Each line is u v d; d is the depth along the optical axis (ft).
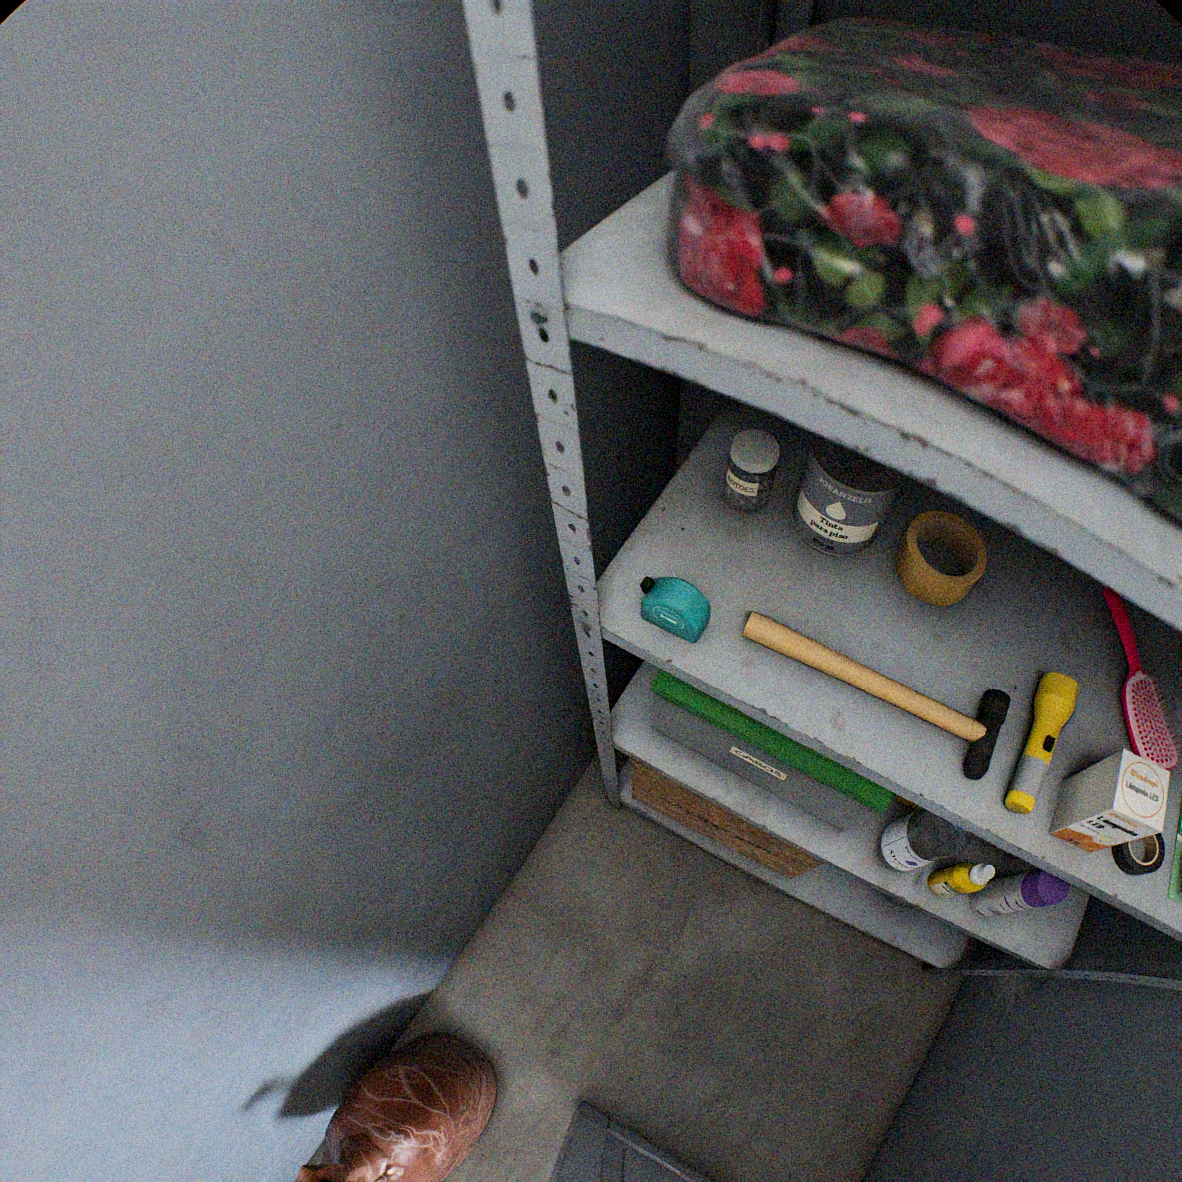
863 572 2.321
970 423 0.946
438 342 1.493
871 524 2.185
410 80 0.970
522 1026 4.290
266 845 1.776
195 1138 2.037
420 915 3.342
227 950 1.774
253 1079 2.307
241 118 0.758
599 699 3.228
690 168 0.879
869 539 2.287
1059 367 0.775
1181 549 0.809
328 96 0.858
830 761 2.703
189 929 1.554
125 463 0.914
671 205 1.019
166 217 0.753
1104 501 0.861
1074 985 2.810
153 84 0.634
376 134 0.993
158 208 0.734
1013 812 1.845
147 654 1.127
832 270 0.894
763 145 0.782
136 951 1.363
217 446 1.083
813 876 4.360
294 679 1.600
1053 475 0.890
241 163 0.807
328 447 1.350
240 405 1.086
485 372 1.718
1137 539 0.823
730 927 4.579
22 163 0.568
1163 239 0.583
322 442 1.327
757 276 0.963
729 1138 3.743
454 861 3.423
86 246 0.673
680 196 0.995
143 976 1.418
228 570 1.247
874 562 2.339
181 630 1.190
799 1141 3.675
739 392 1.087
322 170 0.948
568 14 1.168
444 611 2.139
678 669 2.199
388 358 1.375
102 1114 1.457
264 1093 2.478
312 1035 2.716
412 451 1.615
